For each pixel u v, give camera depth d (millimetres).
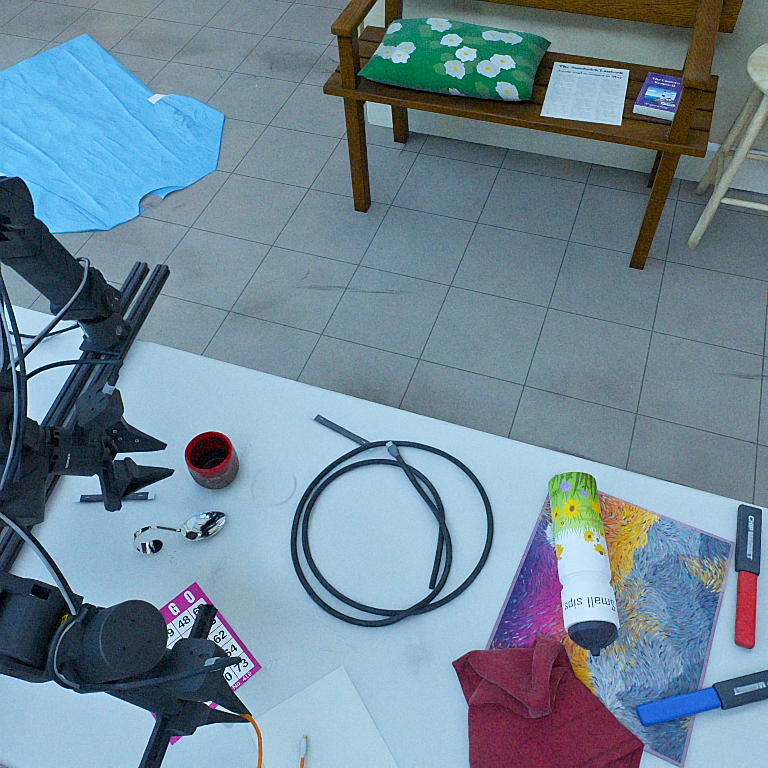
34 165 2698
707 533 945
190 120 2832
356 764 801
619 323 2139
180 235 2444
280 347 2133
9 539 963
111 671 605
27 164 2702
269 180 2602
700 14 1923
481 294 2230
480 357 2083
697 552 930
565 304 2192
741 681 826
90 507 1006
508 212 2450
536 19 2280
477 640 878
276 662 871
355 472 1023
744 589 888
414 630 888
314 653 876
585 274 2264
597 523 899
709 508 969
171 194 2576
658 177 1998
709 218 2214
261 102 2901
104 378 1115
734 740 802
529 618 888
